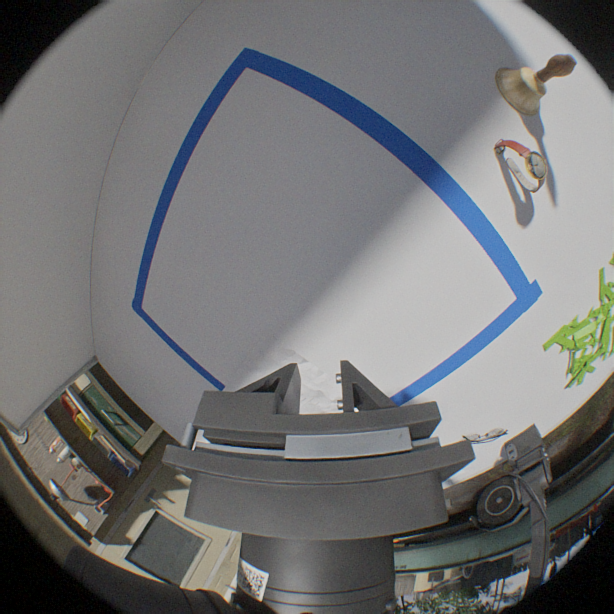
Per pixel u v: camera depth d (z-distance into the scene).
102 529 0.648
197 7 0.154
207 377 0.532
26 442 0.558
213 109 0.273
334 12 0.158
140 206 0.382
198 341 0.485
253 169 0.306
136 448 1.076
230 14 0.172
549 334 0.274
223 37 0.203
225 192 0.330
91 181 0.347
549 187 0.192
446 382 0.368
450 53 0.154
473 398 0.367
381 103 0.225
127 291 0.499
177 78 0.251
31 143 0.118
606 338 0.208
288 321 0.397
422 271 0.306
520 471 0.297
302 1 0.150
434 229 0.279
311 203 0.308
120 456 1.020
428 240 0.287
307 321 0.387
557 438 1.124
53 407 0.993
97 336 0.690
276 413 0.077
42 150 0.157
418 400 0.399
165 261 0.419
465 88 0.178
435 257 0.293
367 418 0.070
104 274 0.509
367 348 0.380
